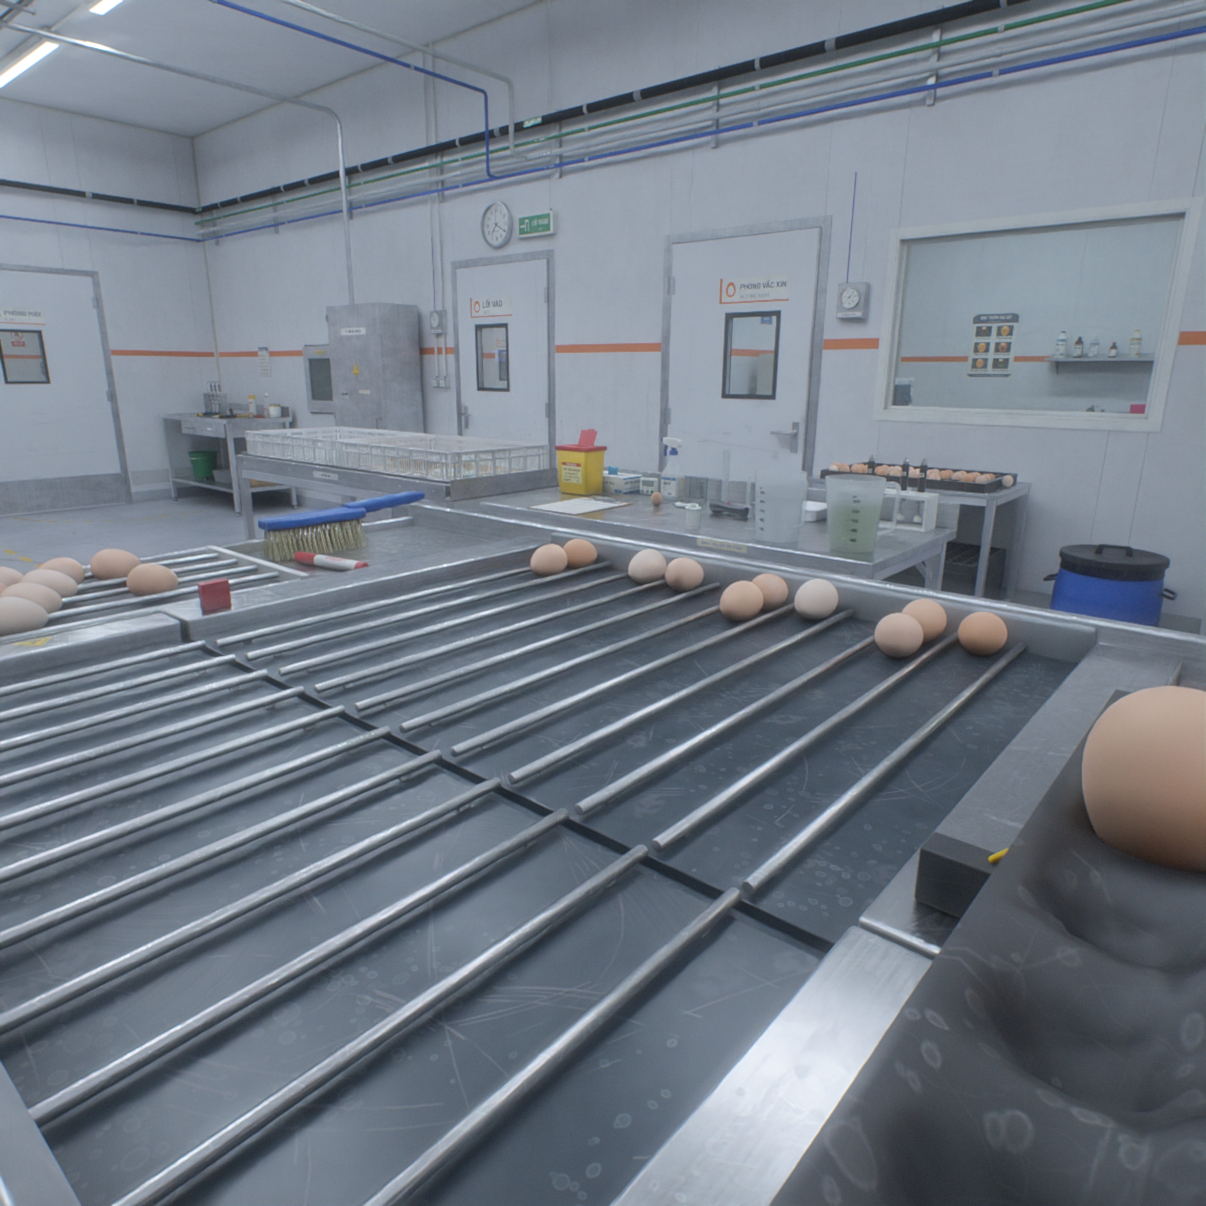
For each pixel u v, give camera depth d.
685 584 1.012
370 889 0.431
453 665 0.770
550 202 5.392
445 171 5.999
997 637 0.786
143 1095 0.308
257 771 0.557
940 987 0.163
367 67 6.294
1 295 7.284
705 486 3.105
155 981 0.365
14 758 0.573
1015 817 0.474
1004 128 3.659
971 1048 0.151
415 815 0.483
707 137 4.599
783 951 0.387
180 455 8.697
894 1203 0.129
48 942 0.390
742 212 4.553
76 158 7.530
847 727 0.641
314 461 3.856
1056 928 0.189
